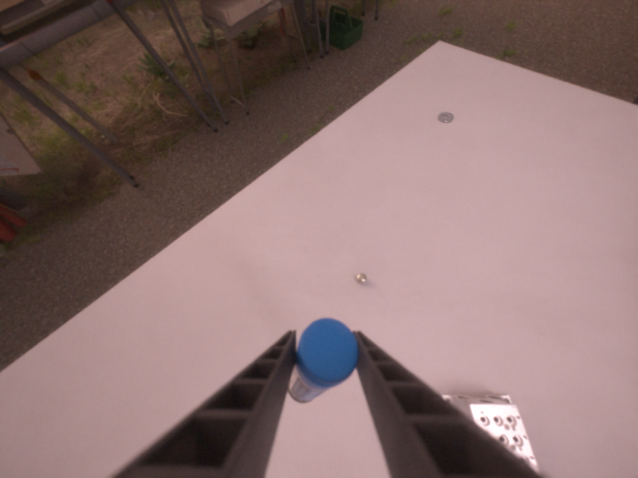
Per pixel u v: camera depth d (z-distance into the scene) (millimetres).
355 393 256
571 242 289
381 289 299
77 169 1556
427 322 275
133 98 1969
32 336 1145
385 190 363
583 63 1375
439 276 295
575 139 351
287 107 1612
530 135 366
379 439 53
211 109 1705
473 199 334
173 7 1059
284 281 323
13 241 1449
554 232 298
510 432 200
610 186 312
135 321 331
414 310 283
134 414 280
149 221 1353
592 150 339
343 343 82
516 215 314
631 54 1349
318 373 73
